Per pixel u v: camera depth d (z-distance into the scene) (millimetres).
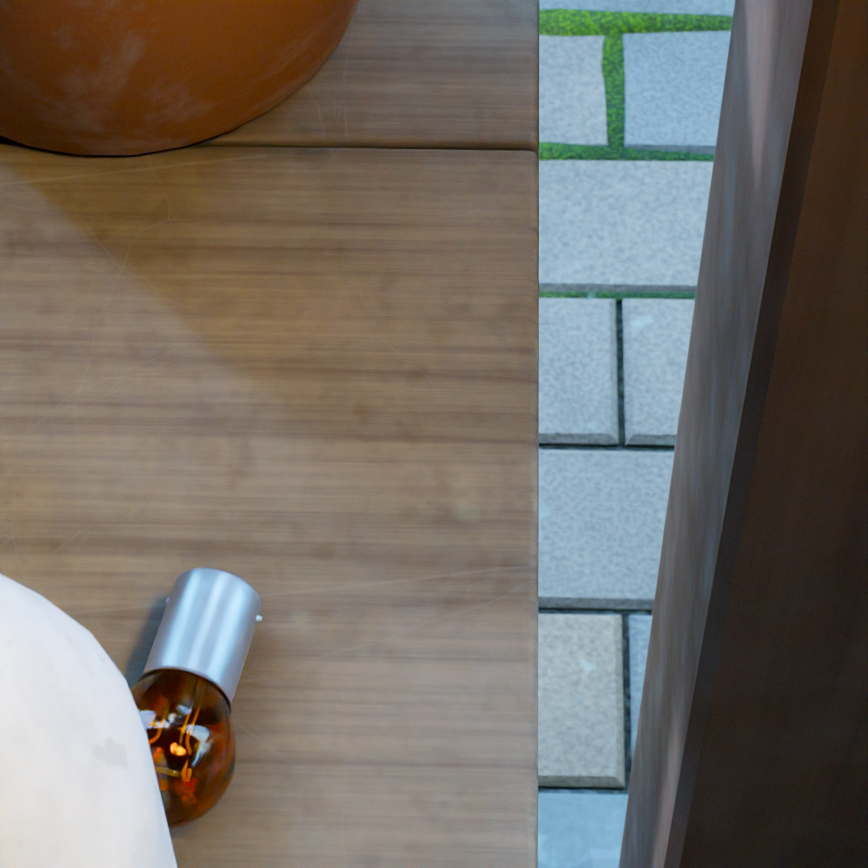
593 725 1238
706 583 630
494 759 413
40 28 438
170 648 405
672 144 1442
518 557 434
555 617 1272
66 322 462
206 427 449
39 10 433
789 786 700
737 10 576
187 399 452
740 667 642
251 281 467
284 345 459
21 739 259
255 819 407
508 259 469
